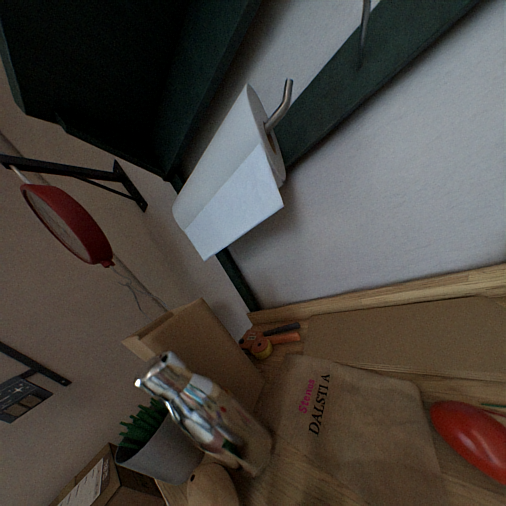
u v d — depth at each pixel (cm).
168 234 60.1
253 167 20.5
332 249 37.3
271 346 42.9
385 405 20.8
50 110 23.4
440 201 25.5
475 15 16.6
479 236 26.0
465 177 23.0
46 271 70.2
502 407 16.1
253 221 25.1
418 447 16.4
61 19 17.5
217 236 30.2
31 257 67.6
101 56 21.2
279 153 25.1
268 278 51.7
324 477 17.9
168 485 25.5
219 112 30.8
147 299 102.9
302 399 27.0
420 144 23.0
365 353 27.3
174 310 31.0
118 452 22.3
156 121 31.7
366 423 20.1
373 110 23.0
